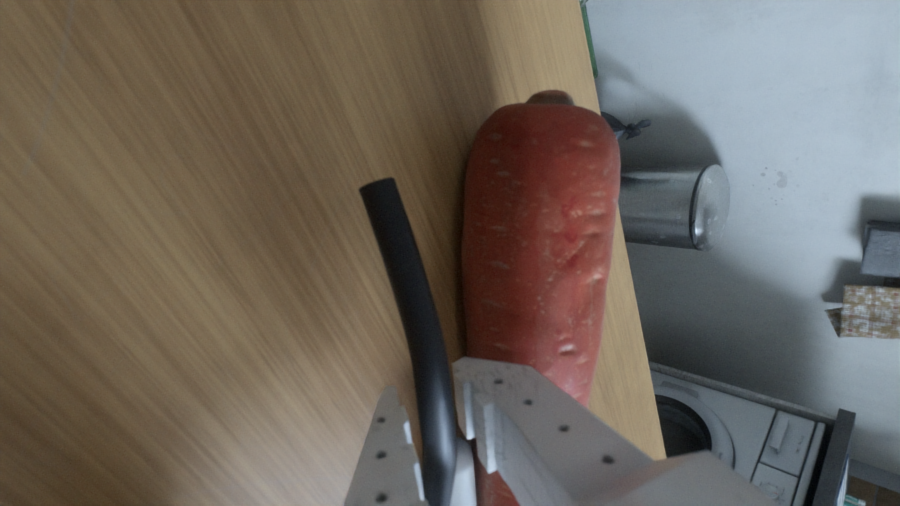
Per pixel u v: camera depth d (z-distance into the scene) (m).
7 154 0.066
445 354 0.093
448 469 0.099
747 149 1.370
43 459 0.073
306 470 0.107
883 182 1.197
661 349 2.101
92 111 0.072
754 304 1.652
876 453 1.669
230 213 0.088
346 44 0.100
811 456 1.315
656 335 2.071
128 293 0.078
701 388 1.620
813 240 1.394
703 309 1.815
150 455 0.084
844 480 1.276
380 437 0.088
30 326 0.070
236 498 0.096
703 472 0.059
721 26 1.237
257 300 0.094
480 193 0.109
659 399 1.613
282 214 0.095
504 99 0.137
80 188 0.072
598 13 1.432
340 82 0.100
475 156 0.112
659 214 1.383
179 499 0.088
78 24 0.069
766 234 1.478
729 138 1.386
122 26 0.073
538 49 0.145
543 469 0.076
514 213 0.103
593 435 0.080
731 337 1.802
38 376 0.071
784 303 1.573
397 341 0.120
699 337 1.910
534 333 0.108
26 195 0.068
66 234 0.072
